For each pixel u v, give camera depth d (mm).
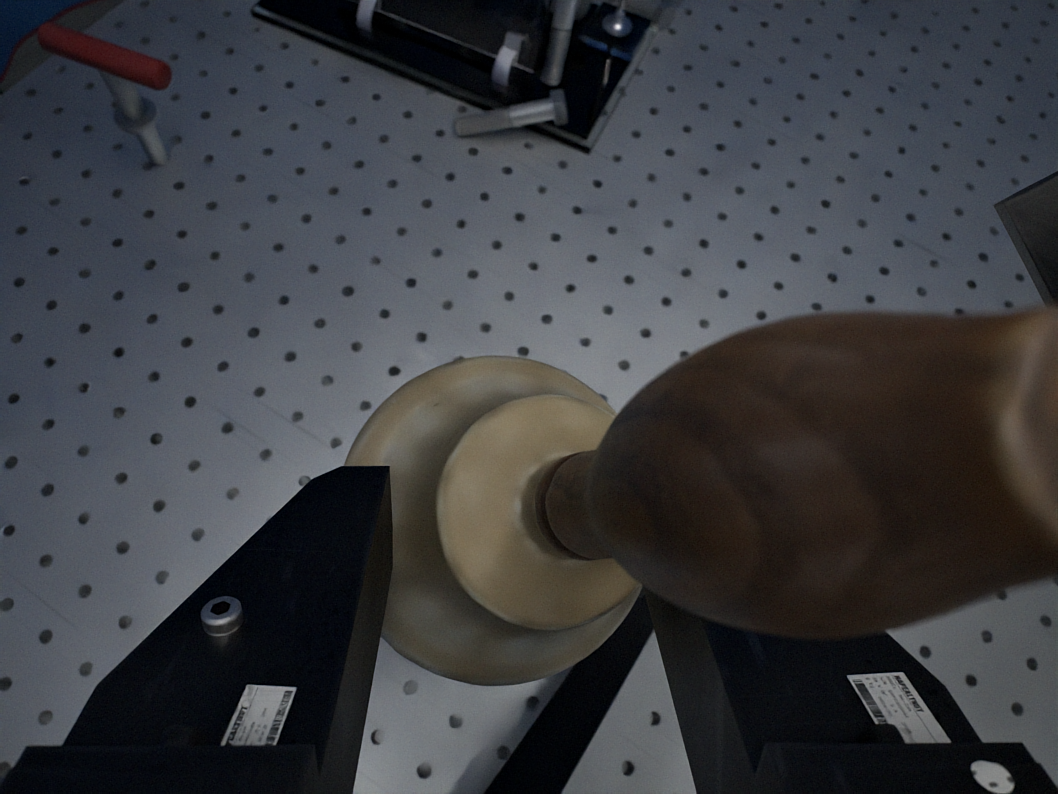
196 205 427
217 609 110
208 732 94
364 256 421
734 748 100
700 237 445
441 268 422
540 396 139
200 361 389
